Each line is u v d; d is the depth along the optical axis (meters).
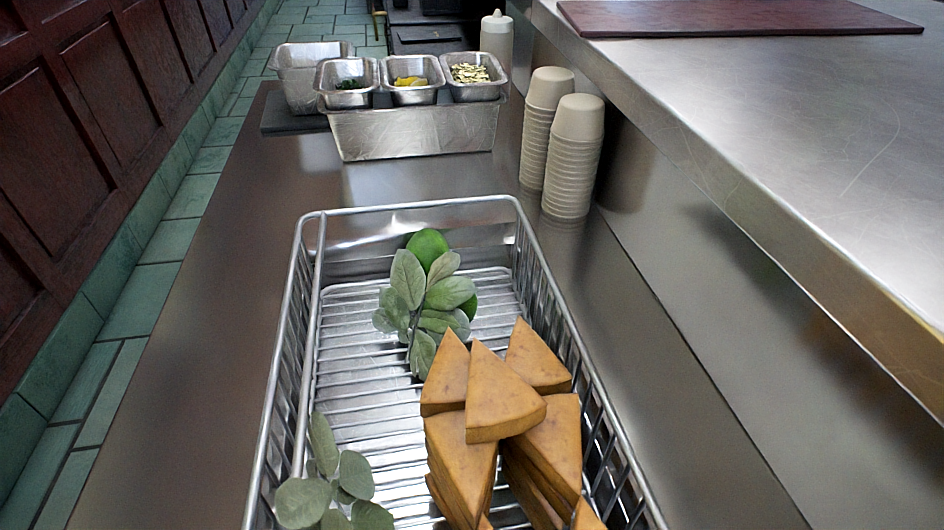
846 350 0.342
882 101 0.500
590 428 0.505
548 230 0.704
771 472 0.429
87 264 1.731
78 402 1.521
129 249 1.982
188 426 0.458
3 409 1.318
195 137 2.769
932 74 0.563
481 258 0.756
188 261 0.643
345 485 0.416
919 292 0.280
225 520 0.394
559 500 0.398
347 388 0.604
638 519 0.413
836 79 0.549
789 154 0.410
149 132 2.320
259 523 0.400
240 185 0.791
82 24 1.865
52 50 1.676
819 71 0.569
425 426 0.409
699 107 0.485
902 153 0.412
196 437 0.450
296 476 0.363
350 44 1.007
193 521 0.394
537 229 0.705
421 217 0.726
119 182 1.982
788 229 0.350
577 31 0.679
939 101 0.501
